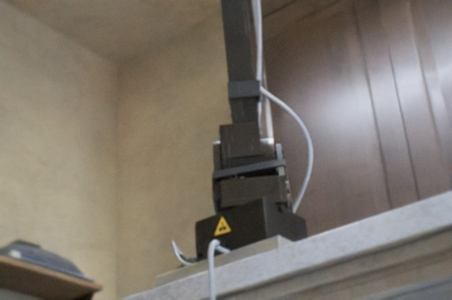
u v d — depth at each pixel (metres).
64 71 3.706
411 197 1.960
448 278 0.639
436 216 0.647
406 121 2.049
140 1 3.608
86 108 3.738
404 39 2.149
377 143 2.092
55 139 3.493
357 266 0.687
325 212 2.110
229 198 0.861
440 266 0.640
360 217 2.035
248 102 0.948
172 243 1.186
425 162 1.970
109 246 3.525
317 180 2.166
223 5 0.965
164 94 3.735
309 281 0.711
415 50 2.114
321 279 0.704
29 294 3.050
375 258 0.679
